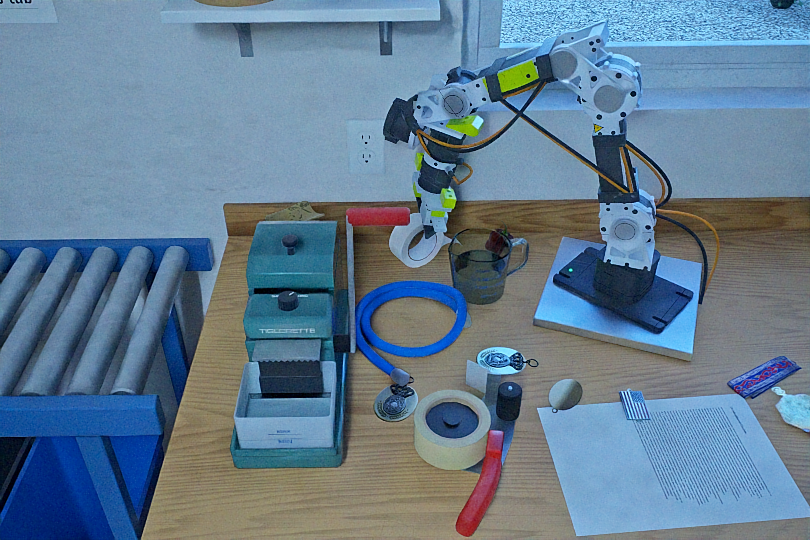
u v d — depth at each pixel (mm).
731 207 1503
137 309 1685
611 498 1037
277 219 1408
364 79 1369
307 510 1025
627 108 1140
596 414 1156
